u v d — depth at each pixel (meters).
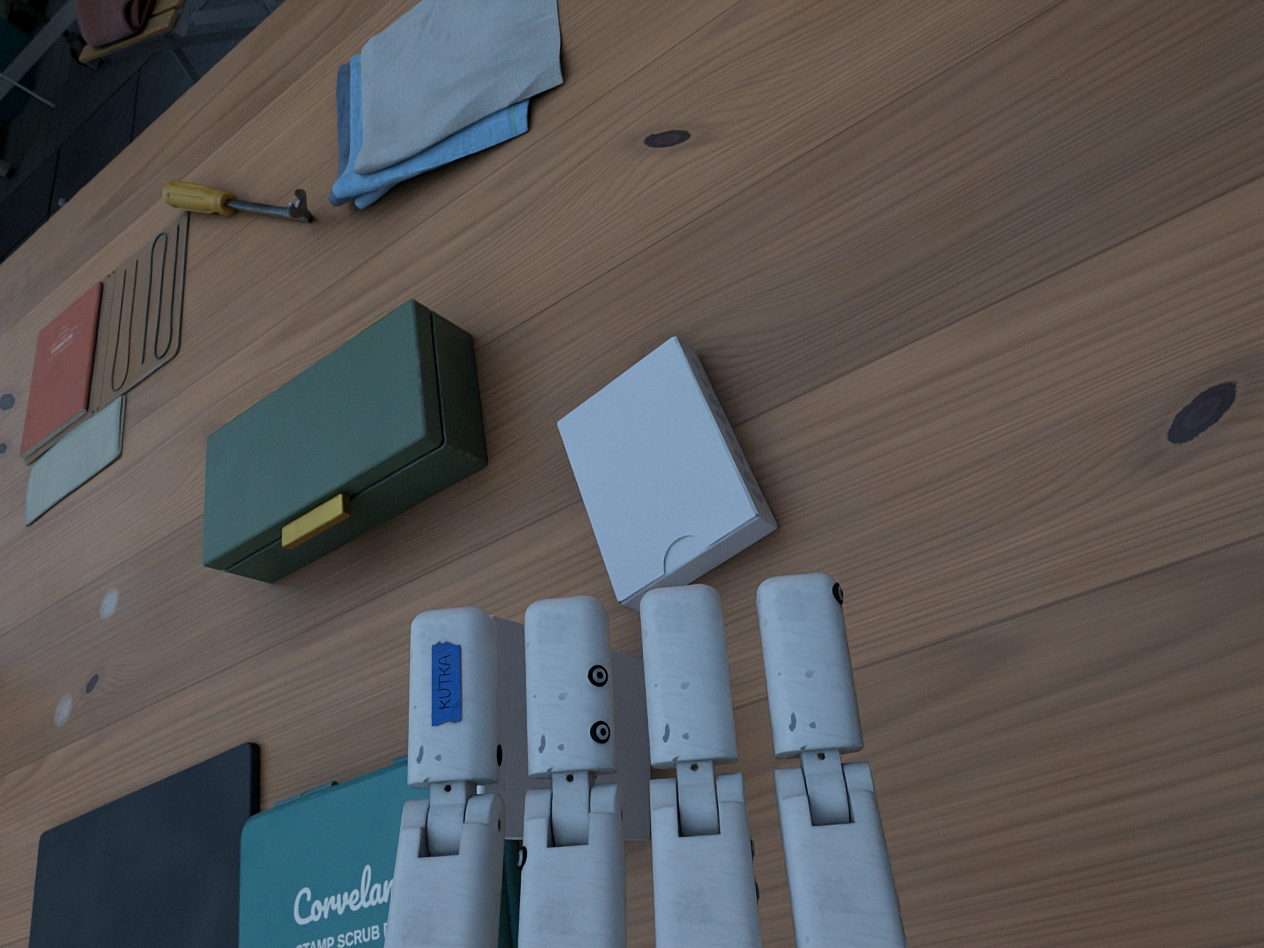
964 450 0.322
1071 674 0.283
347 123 0.601
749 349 0.386
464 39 0.547
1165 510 0.282
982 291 0.336
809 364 0.368
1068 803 0.273
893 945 0.128
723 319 0.398
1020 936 0.269
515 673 0.300
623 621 0.380
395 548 0.470
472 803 0.151
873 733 0.310
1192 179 0.307
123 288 0.740
